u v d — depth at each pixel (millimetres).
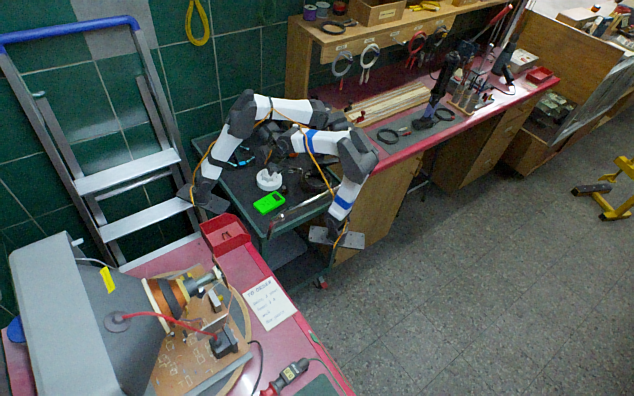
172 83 1297
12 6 900
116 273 743
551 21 2127
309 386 912
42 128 1032
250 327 971
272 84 1585
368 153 954
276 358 956
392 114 1654
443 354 1808
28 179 1214
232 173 1412
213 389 860
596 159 3037
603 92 2658
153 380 838
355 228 1796
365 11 1375
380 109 1669
